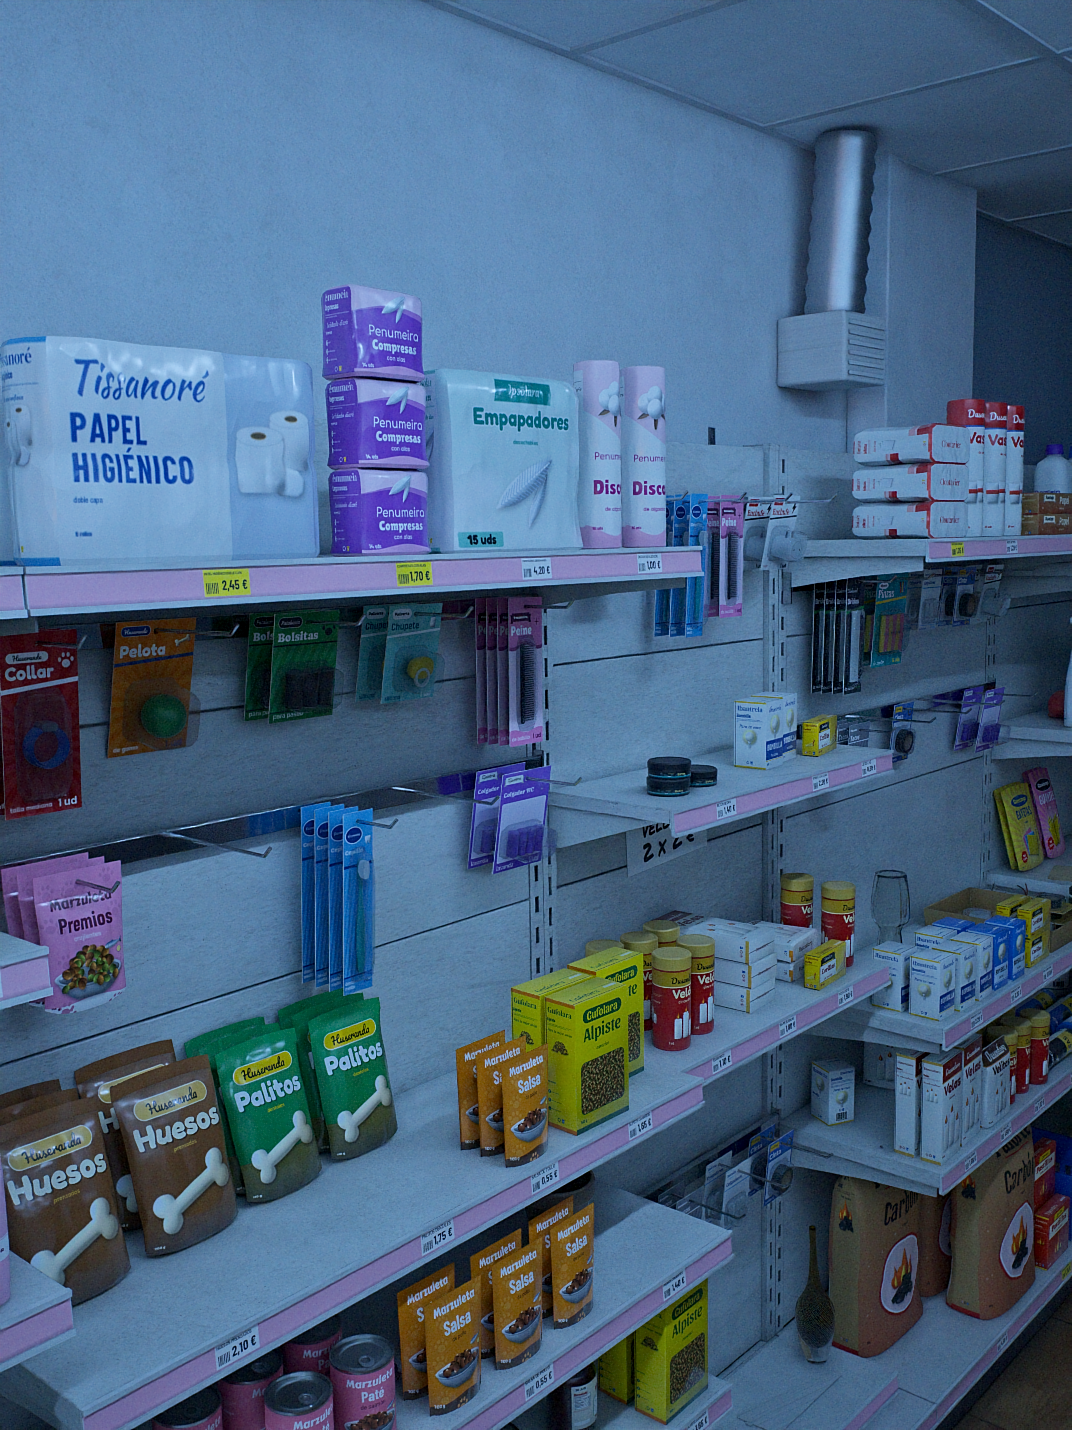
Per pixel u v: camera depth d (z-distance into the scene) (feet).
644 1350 6.338
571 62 7.583
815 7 6.949
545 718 6.998
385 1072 5.883
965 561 10.615
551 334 7.624
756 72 7.916
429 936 6.486
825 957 7.858
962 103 8.570
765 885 8.773
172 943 5.406
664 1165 8.177
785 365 9.318
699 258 8.616
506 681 6.381
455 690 6.496
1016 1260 9.523
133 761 5.214
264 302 6.160
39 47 5.285
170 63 5.716
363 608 5.862
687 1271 6.246
